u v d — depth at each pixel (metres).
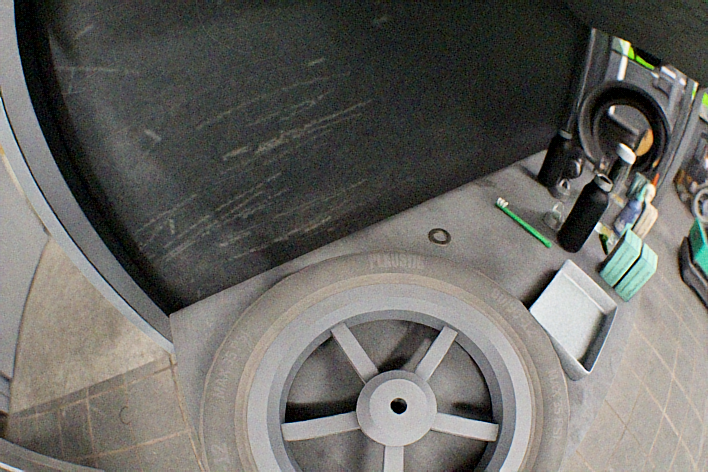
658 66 0.500
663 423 0.201
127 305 0.367
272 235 0.477
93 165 0.222
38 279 0.627
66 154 0.180
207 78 0.256
